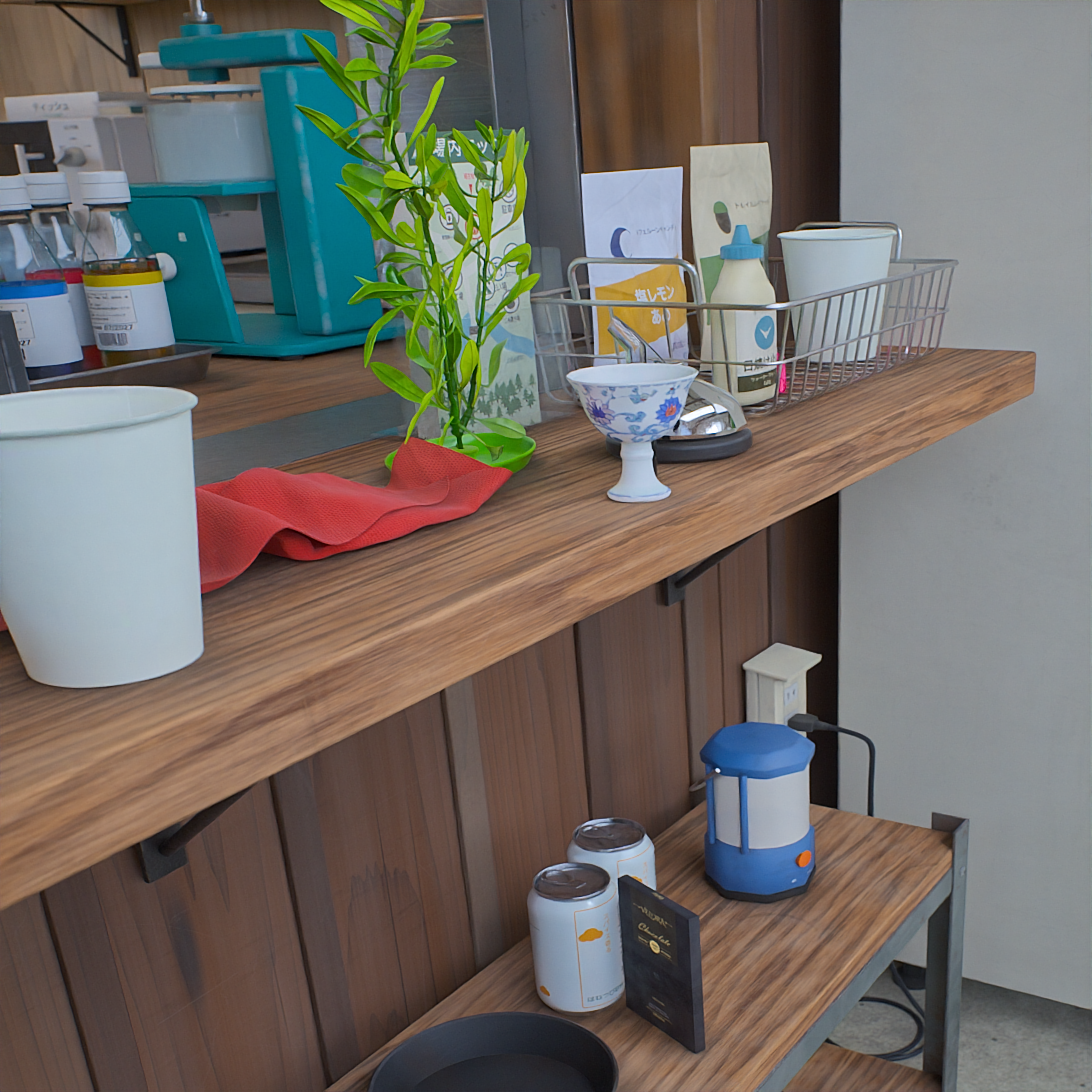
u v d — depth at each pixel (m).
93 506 0.485
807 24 1.358
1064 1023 1.632
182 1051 0.920
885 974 1.739
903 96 1.264
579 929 1.033
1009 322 1.297
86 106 2.459
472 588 0.619
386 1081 0.971
